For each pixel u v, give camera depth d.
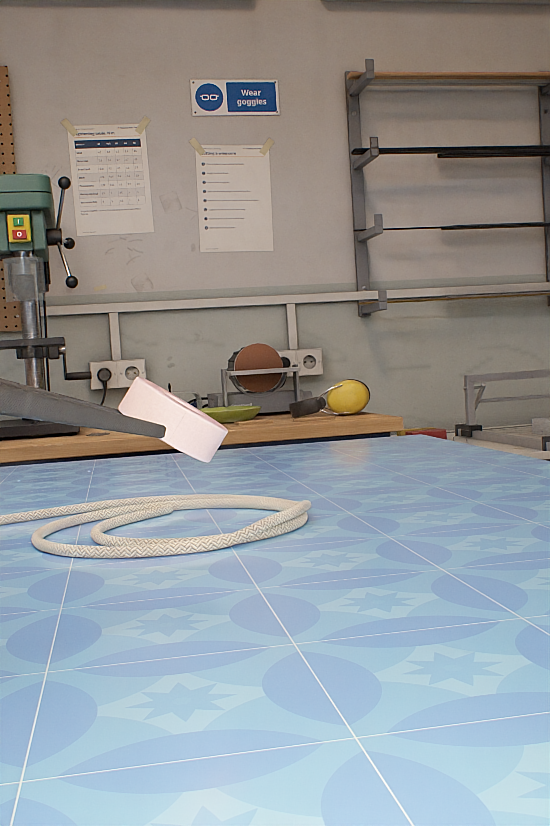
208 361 2.635
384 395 2.745
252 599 0.622
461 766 0.354
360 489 1.102
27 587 0.699
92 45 2.535
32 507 1.123
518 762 0.354
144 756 0.381
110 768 0.371
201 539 0.802
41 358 2.297
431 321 2.765
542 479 1.091
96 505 1.058
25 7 2.495
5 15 2.486
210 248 2.622
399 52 2.711
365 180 2.706
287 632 0.542
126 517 0.952
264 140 2.641
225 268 2.634
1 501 1.195
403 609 0.575
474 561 0.692
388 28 2.701
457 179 2.763
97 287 2.564
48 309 2.525
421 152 2.617
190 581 0.685
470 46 2.754
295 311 2.666
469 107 2.761
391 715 0.408
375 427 1.990
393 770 0.354
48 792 0.353
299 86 2.655
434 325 2.768
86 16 2.528
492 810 0.318
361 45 2.687
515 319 2.819
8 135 2.479
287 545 0.796
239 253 2.640
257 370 2.258
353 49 2.683
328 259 2.694
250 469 1.379
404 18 2.710
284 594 0.630
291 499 1.057
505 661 0.468
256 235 2.647
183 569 0.727
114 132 2.555
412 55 2.719
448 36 2.739
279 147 2.651
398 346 2.748
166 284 2.602
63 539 0.892
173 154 2.591
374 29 2.693
